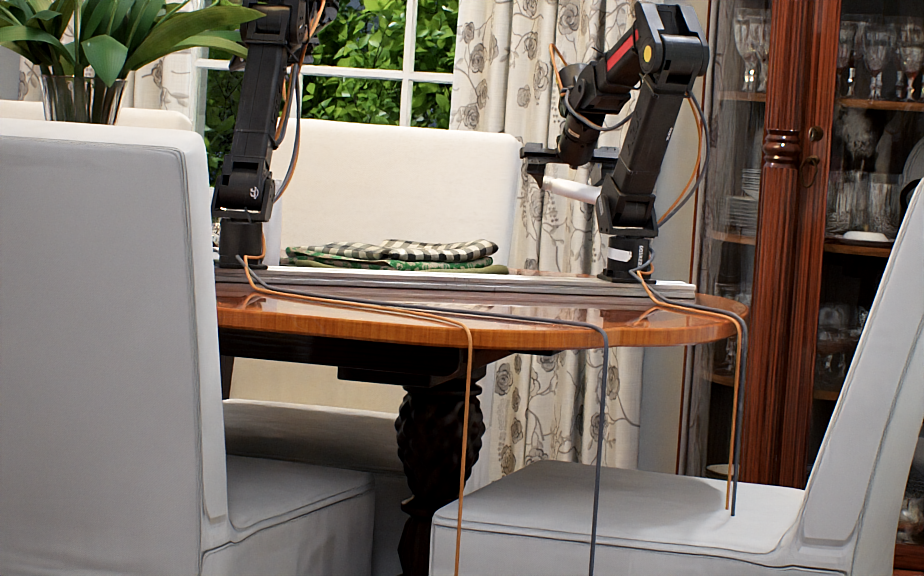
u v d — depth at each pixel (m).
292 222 4.082
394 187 4.050
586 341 2.883
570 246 4.861
